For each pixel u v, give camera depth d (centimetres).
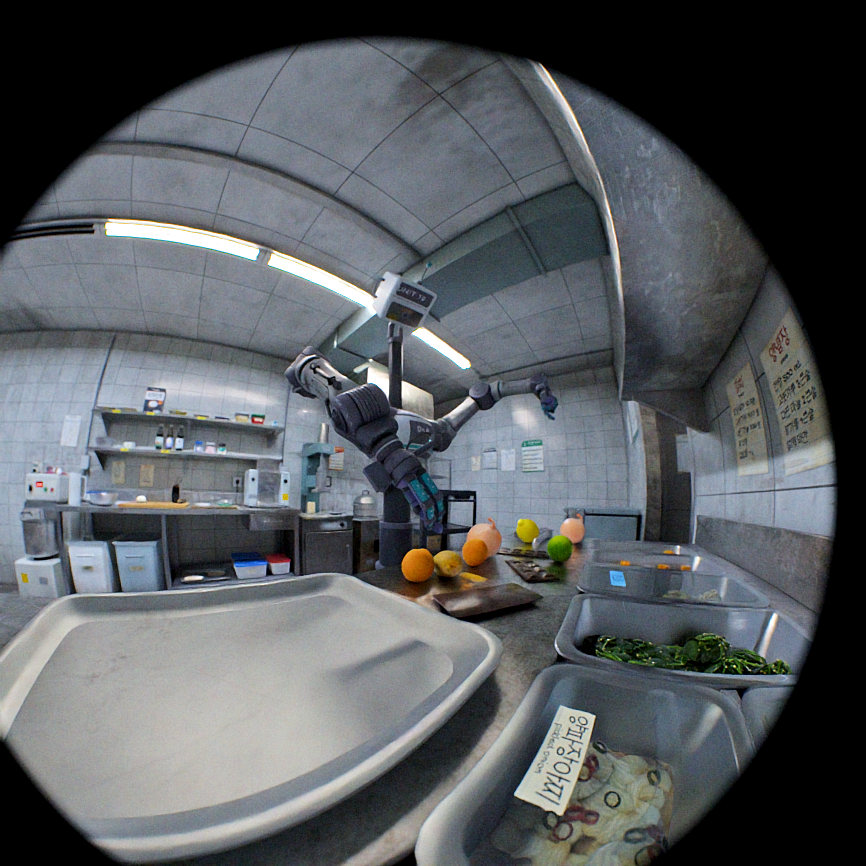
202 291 122.0
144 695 7.0
